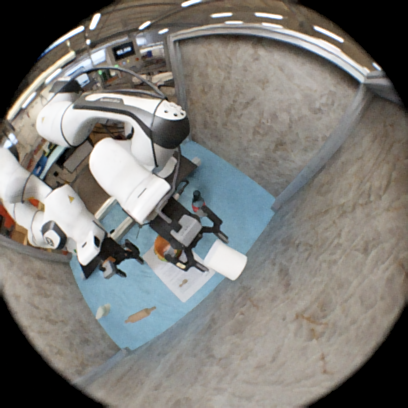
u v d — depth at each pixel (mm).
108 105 121
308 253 143
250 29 91
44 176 602
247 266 375
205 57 274
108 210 632
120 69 104
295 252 182
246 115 418
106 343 269
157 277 512
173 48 249
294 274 140
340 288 53
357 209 81
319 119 221
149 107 147
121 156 176
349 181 119
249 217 616
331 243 106
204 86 414
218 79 347
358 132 106
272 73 211
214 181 699
